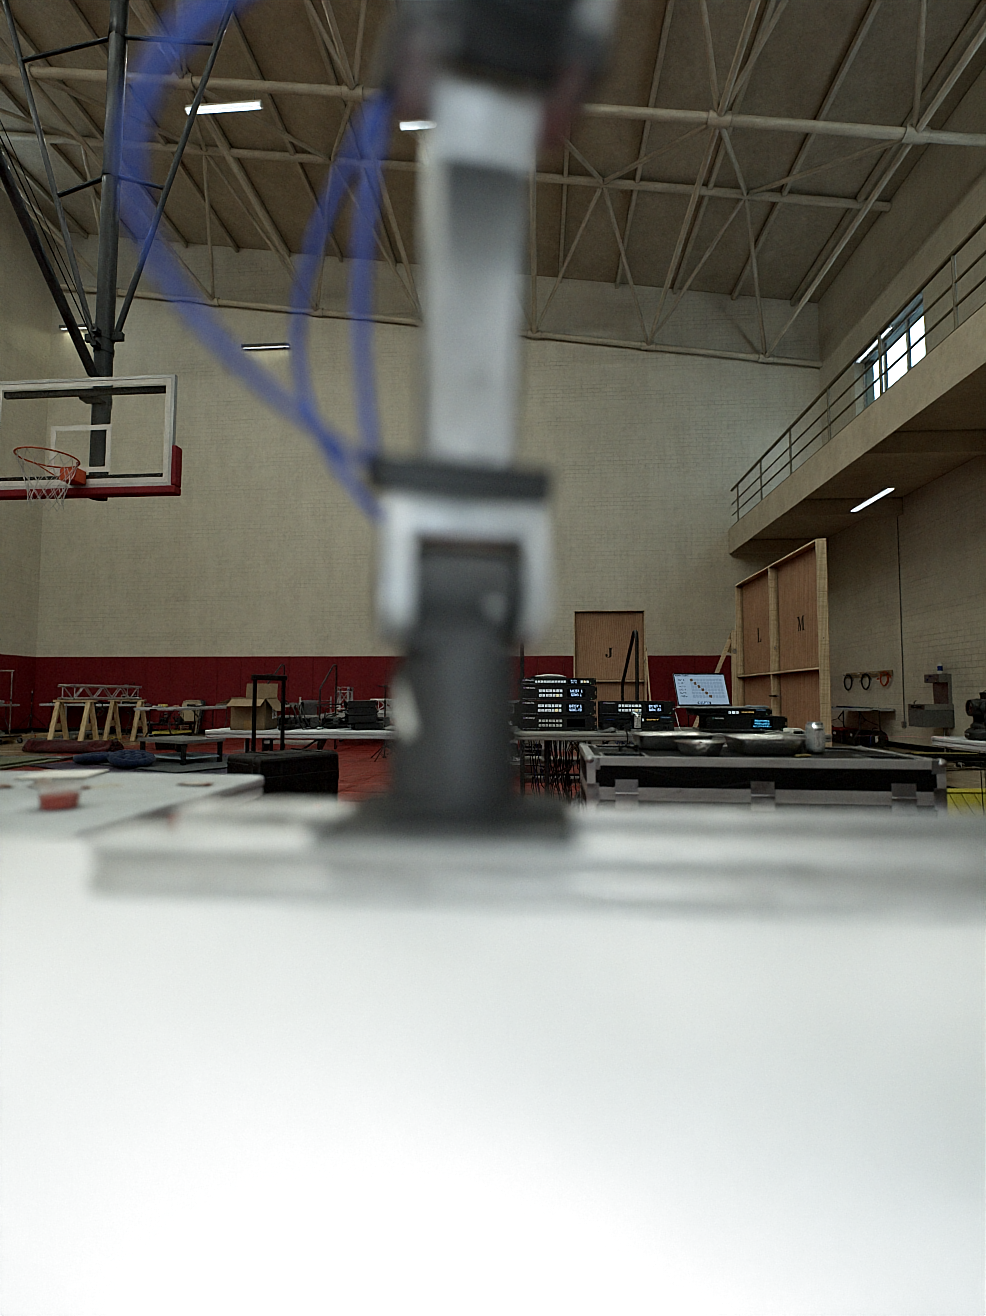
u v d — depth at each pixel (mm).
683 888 292
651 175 12158
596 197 12562
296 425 15846
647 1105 153
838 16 8971
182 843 312
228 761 3136
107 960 236
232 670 15551
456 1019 194
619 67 10183
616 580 15011
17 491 5881
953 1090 159
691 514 14963
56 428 5911
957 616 10028
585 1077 164
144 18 8892
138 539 15999
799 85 10025
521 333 15348
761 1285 106
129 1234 115
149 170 13998
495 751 331
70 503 16198
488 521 343
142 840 314
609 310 15395
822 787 2167
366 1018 194
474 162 323
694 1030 188
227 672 15558
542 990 213
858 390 13251
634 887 294
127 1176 129
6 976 222
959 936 261
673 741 2536
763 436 14936
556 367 15416
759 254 13761
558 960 237
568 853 297
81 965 231
